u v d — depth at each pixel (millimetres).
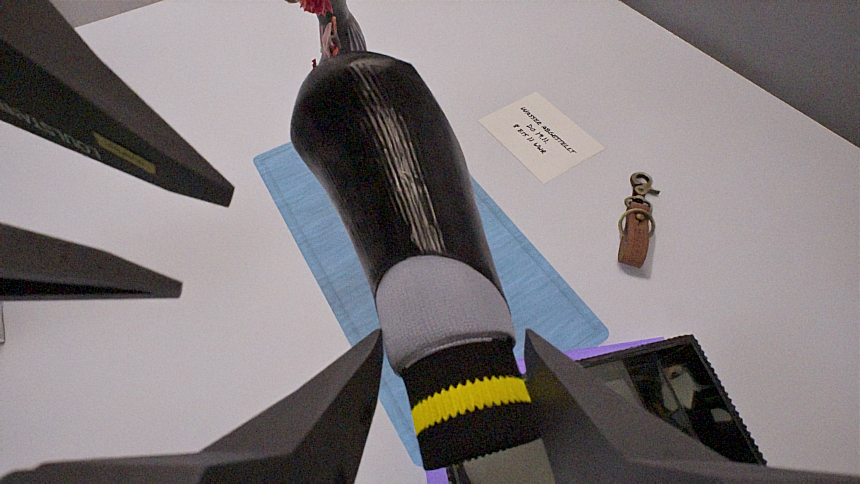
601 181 476
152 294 91
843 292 398
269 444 71
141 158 97
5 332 401
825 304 392
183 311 407
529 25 639
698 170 481
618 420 76
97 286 89
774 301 395
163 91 582
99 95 87
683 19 837
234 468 55
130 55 628
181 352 385
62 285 88
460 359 109
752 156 489
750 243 429
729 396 352
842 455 327
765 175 474
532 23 641
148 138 91
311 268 425
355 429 99
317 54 616
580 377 92
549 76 575
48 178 503
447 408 104
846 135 650
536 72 580
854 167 477
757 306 393
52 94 88
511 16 653
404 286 118
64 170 509
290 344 387
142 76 600
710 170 480
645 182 474
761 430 338
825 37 632
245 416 355
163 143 93
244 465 57
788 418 342
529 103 547
